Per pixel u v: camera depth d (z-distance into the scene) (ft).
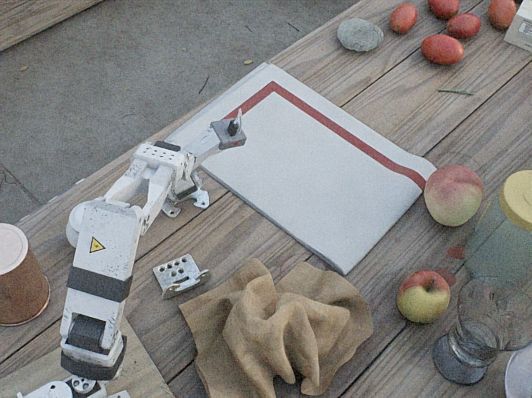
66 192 3.074
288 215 3.084
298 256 2.979
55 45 7.771
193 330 2.538
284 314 2.450
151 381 2.528
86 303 2.132
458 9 3.985
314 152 3.323
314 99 3.541
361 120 3.506
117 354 2.261
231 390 2.534
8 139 6.893
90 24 8.037
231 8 8.443
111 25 8.059
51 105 7.219
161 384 2.524
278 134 3.373
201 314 2.556
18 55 7.622
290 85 3.587
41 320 2.695
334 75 3.690
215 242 2.985
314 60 3.748
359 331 2.774
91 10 8.188
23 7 7.916
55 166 6.741
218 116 3.409
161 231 2.994
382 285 2.929
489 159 3.423
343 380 2.657
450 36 3.754
